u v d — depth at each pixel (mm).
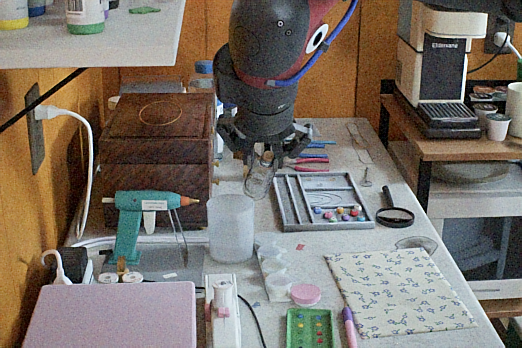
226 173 1428
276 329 951
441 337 935
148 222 1082
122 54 628
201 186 1173
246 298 1019
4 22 688
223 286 857
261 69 848
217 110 1429
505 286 1534
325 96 1747
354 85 1742
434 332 946
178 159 1154
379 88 1749
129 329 731
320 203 1296
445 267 1102
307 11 816
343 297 1021
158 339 717
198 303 1006
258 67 846
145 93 1375
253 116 945
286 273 1083
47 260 1100
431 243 1172
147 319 748
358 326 956
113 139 1146
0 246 852
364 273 1083
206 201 1183
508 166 1541
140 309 765
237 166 1461
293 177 1401
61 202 1216
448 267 1102
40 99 758
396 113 1593
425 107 1493
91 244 1146
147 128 1185
